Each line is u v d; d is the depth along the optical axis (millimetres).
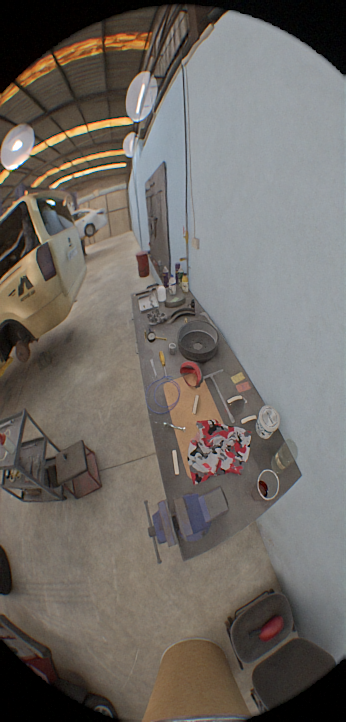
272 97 168
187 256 1485
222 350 1116
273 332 696
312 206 309
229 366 1025
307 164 244
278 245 527
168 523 413
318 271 382
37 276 1259
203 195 949
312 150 194
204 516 470
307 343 507
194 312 1367
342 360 355
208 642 458
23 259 1067
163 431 789
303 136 189
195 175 949
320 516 438
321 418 472
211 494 509
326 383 437
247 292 823
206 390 920
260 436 729
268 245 580
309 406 535
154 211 2436
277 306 632
